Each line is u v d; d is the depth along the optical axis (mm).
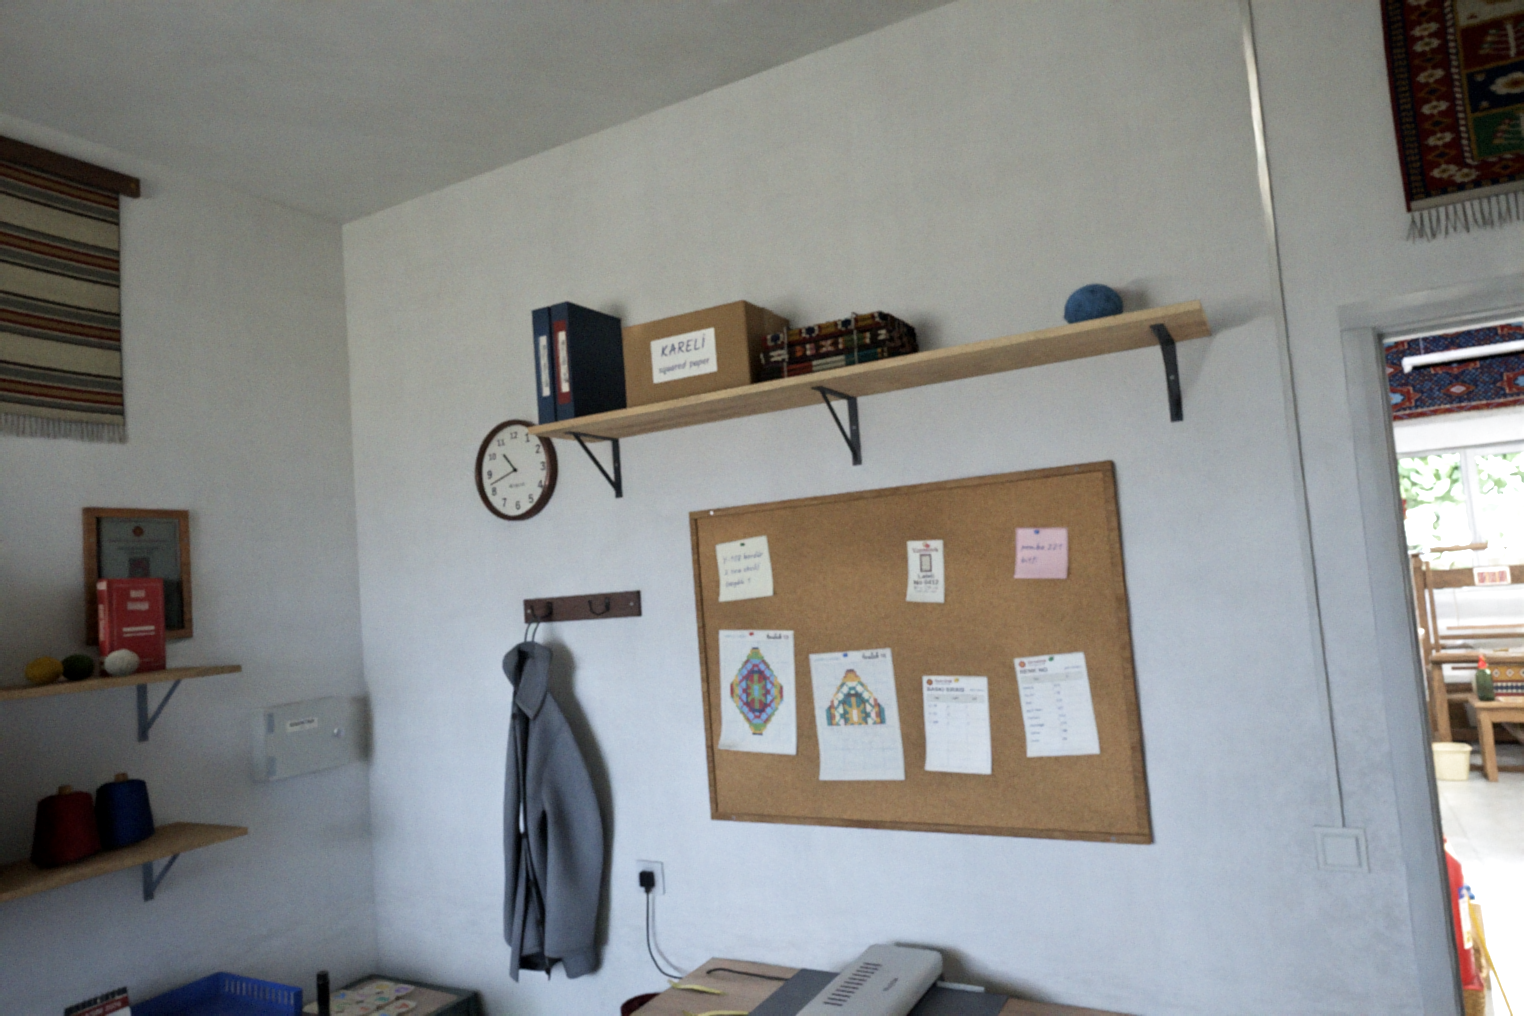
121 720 2470
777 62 2414
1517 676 6948
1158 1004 1962
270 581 2862
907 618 2222
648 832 2569
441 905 2925
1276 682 1874
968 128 2192
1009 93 2149
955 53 2211
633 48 2304
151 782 2518
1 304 2325
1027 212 2124
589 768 2668
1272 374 1889
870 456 2289
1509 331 8233
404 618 3029
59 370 2420
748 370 2178
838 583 2307
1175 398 1969
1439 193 1756
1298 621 1858
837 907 2304
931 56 2238
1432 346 8489
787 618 2370
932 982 2033
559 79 2416
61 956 2305
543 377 2462
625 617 2601
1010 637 2108
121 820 2270
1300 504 1850
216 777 2666
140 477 2570
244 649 2772
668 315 2575
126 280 2590
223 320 2816
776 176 2427
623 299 2647
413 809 2991
